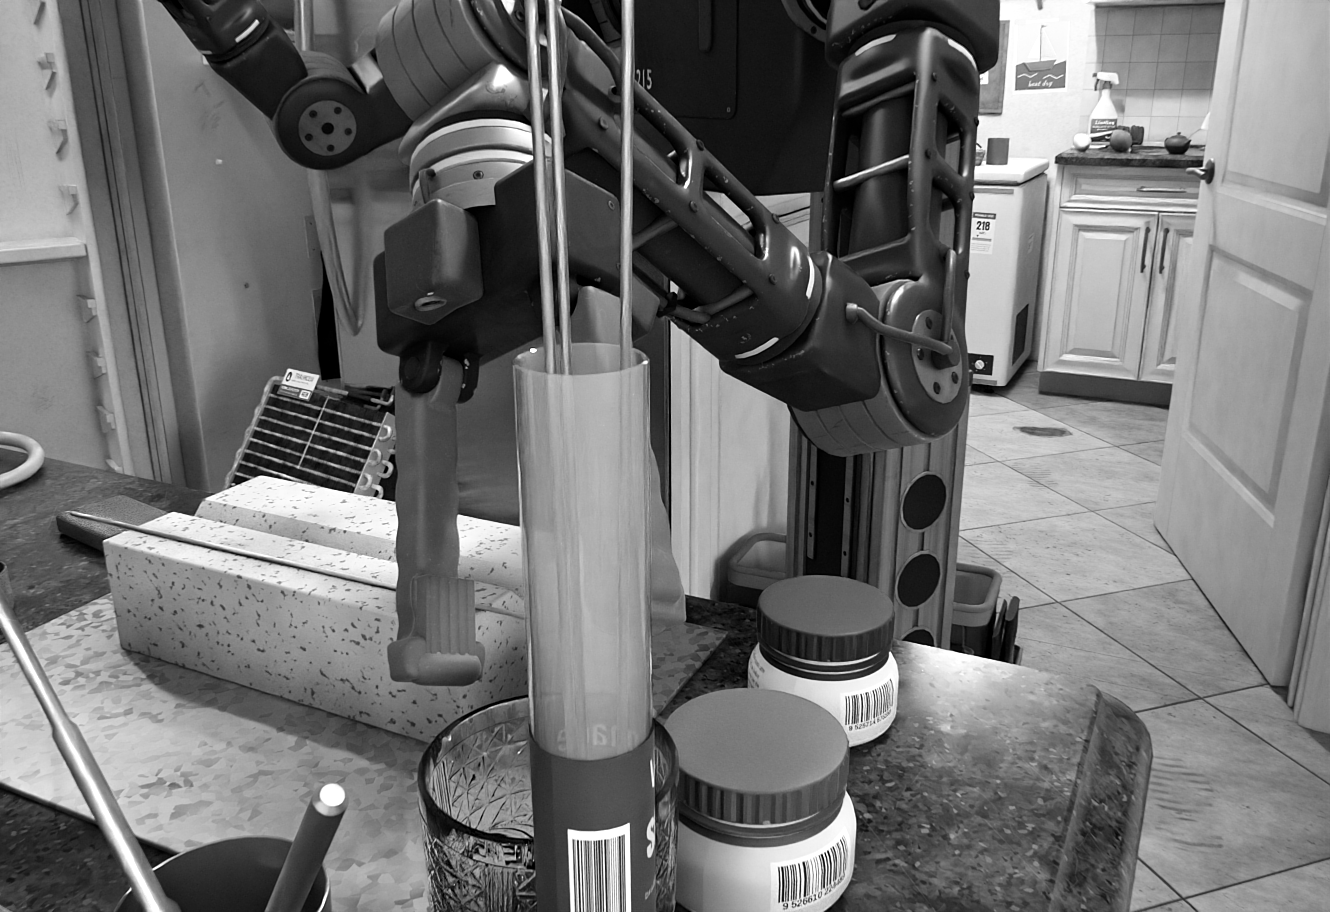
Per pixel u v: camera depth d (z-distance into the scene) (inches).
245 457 83.90
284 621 21.78
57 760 20.53
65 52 78.34
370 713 21.40
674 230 21.44
